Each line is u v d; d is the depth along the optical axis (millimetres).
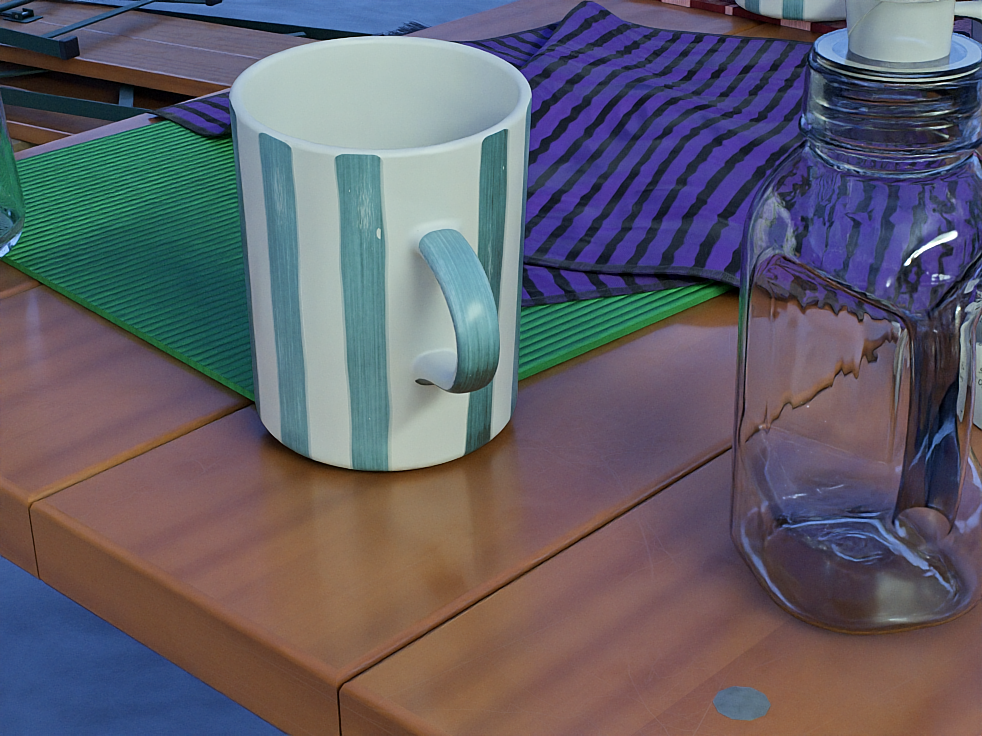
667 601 449
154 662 1751
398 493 499
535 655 430
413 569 464
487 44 881
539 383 557
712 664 425
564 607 448
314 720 435
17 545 513
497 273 490
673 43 878
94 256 647
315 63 516
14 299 622
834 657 427
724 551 469
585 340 577
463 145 460
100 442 529
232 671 454
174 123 778
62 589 503
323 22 3776
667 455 515
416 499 496
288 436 512
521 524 483
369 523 485
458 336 451
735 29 904
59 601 1849
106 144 755
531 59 791
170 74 2658
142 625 478
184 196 699
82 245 656
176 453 522
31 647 1777
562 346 574
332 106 525
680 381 557
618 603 449
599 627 440
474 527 482
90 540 483
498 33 904
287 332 492
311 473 510
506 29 910
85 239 662
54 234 666
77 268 637
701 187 669
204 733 1650
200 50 2764
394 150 454
